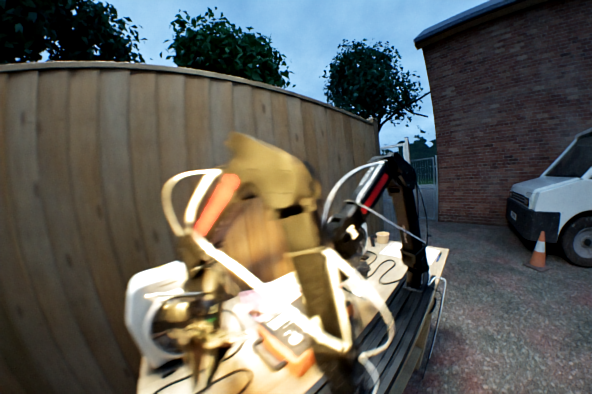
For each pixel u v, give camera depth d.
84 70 0.320
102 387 0.362
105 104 0.385
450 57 3.208
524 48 1.888
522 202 1.869
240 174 0.222
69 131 0.324
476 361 0.814
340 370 0.201
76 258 0.356
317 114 1.011
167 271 0.376
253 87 0.736
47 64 0.237
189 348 0.231
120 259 0.451
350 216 0.375
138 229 0.487
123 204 0.454
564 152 1.652
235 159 0.221
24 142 0.234
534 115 2.125
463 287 1.607
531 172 2.394
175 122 0.544
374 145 1.493
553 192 1.281
